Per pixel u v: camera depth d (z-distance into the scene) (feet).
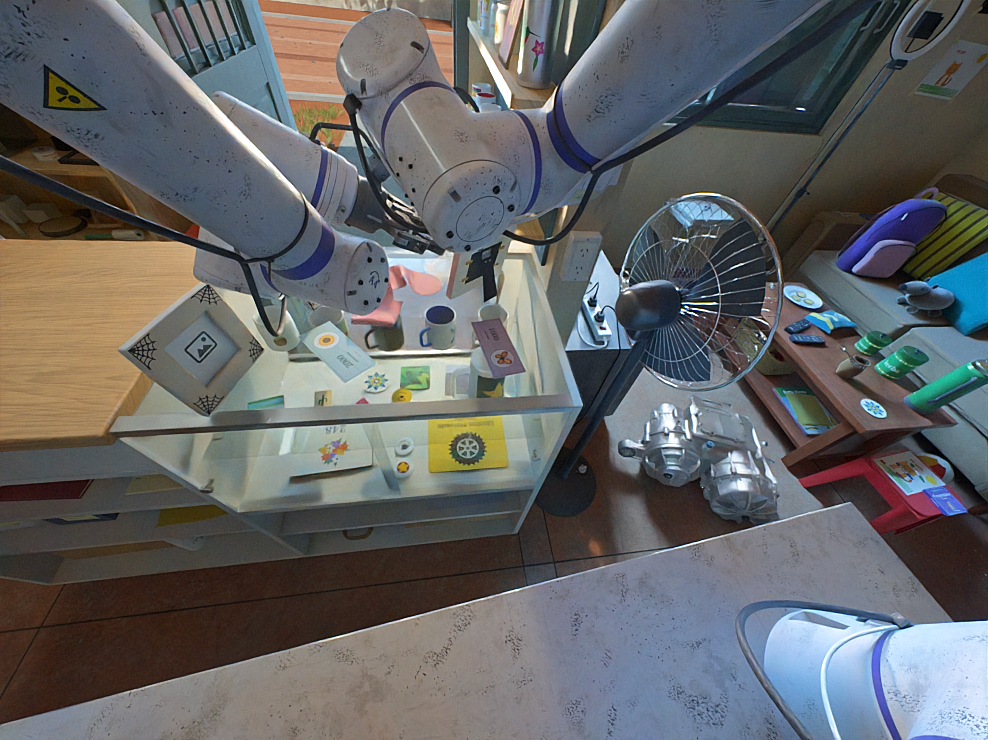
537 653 1.275
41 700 3.156
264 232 1.027
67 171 4.514
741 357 6.406
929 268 6.157
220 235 1.001
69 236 5.327
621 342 4.275
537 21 2.121
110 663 3.350
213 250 1.036
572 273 2.902
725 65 0.745
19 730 1.045
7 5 0.497
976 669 0.817
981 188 6.240
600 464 5.185
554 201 1.280
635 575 1.472
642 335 2.549
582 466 4.951
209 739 1.069
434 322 3.073
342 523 3.336
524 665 1.250
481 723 1.146
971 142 6.827
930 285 6.018
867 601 1.491
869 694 1.018
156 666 3.367
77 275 2.258
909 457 4.575
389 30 1.063
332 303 1.427
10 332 1.921
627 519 4.699
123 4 2.564
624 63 0.814
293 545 3.502
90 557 3.593
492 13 3.252
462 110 1.051
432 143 0.988
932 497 4.177
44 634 3.438
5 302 2.056
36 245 2.411
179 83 0.720
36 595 3.622
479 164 0.956
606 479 5.041
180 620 3.601
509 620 1.331
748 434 4.824
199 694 1.128
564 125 1.025
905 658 0.980
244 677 1.163
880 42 5.489
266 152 1.390
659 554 1.534
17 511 2.318
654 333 2.585
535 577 4.154
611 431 5.577
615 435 5.535
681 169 6.576
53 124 0.631
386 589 3.939
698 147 6.303
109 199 5.758
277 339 2.744
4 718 3.067
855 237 6.525
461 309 7.136
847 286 6.510
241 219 0.954
